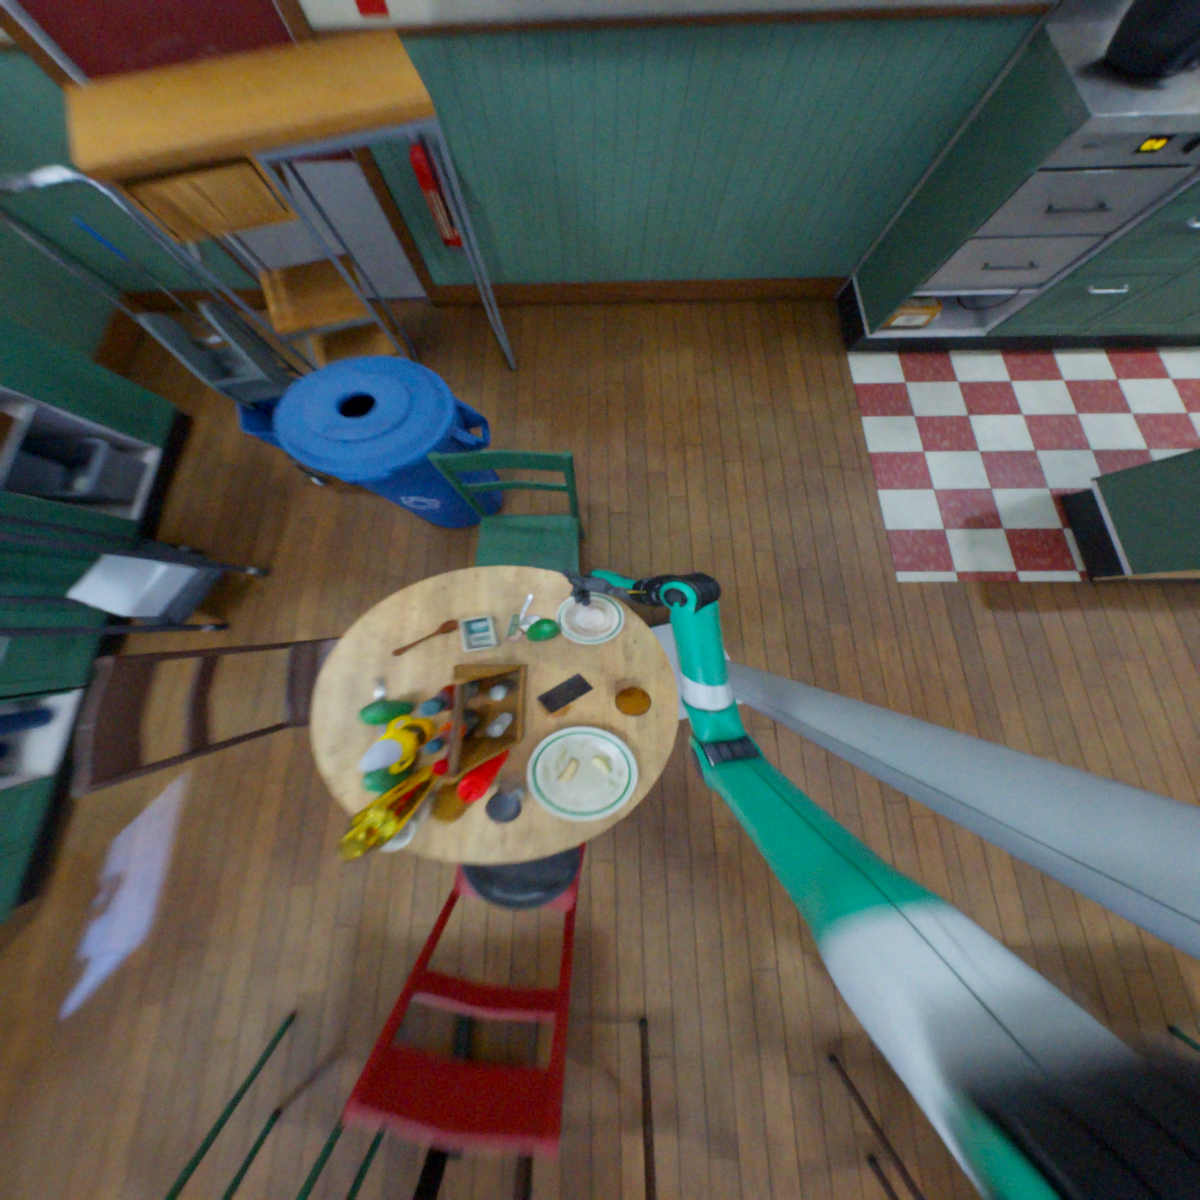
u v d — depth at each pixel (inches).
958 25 41.15
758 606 60.30
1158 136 39.97
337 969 49.10
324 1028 47.55
